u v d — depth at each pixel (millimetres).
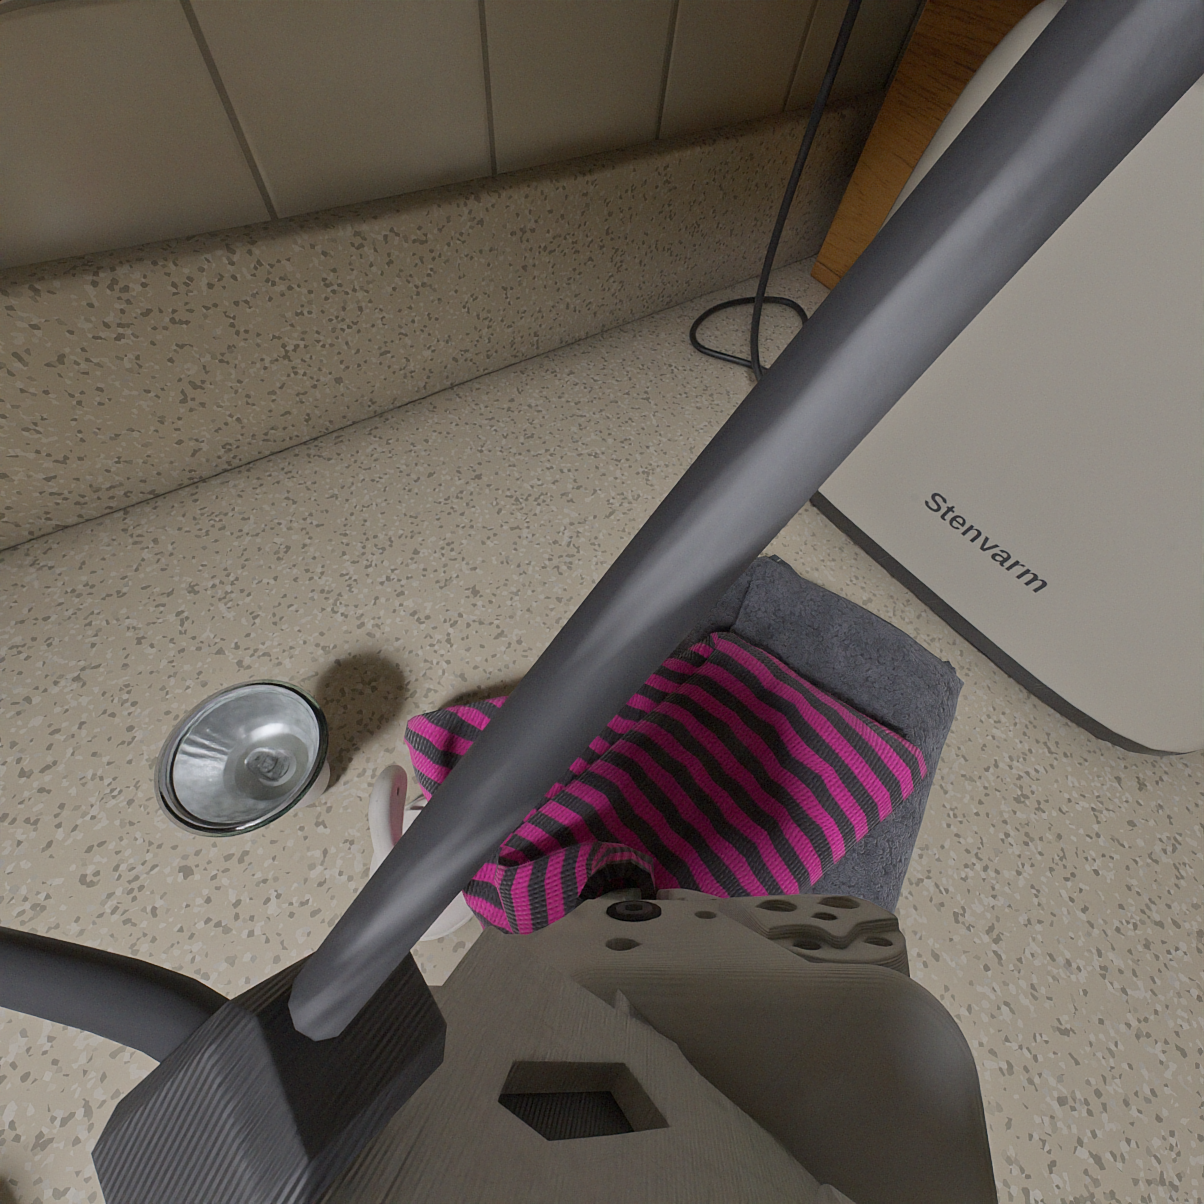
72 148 182
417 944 190
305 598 251
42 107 172
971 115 180
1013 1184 176
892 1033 56
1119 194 158
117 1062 168
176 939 183
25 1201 151
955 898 217
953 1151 54
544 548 279
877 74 371
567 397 337
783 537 300
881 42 353
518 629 255
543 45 239
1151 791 249
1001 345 196
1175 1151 185
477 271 282
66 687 220
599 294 345
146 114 186
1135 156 153
